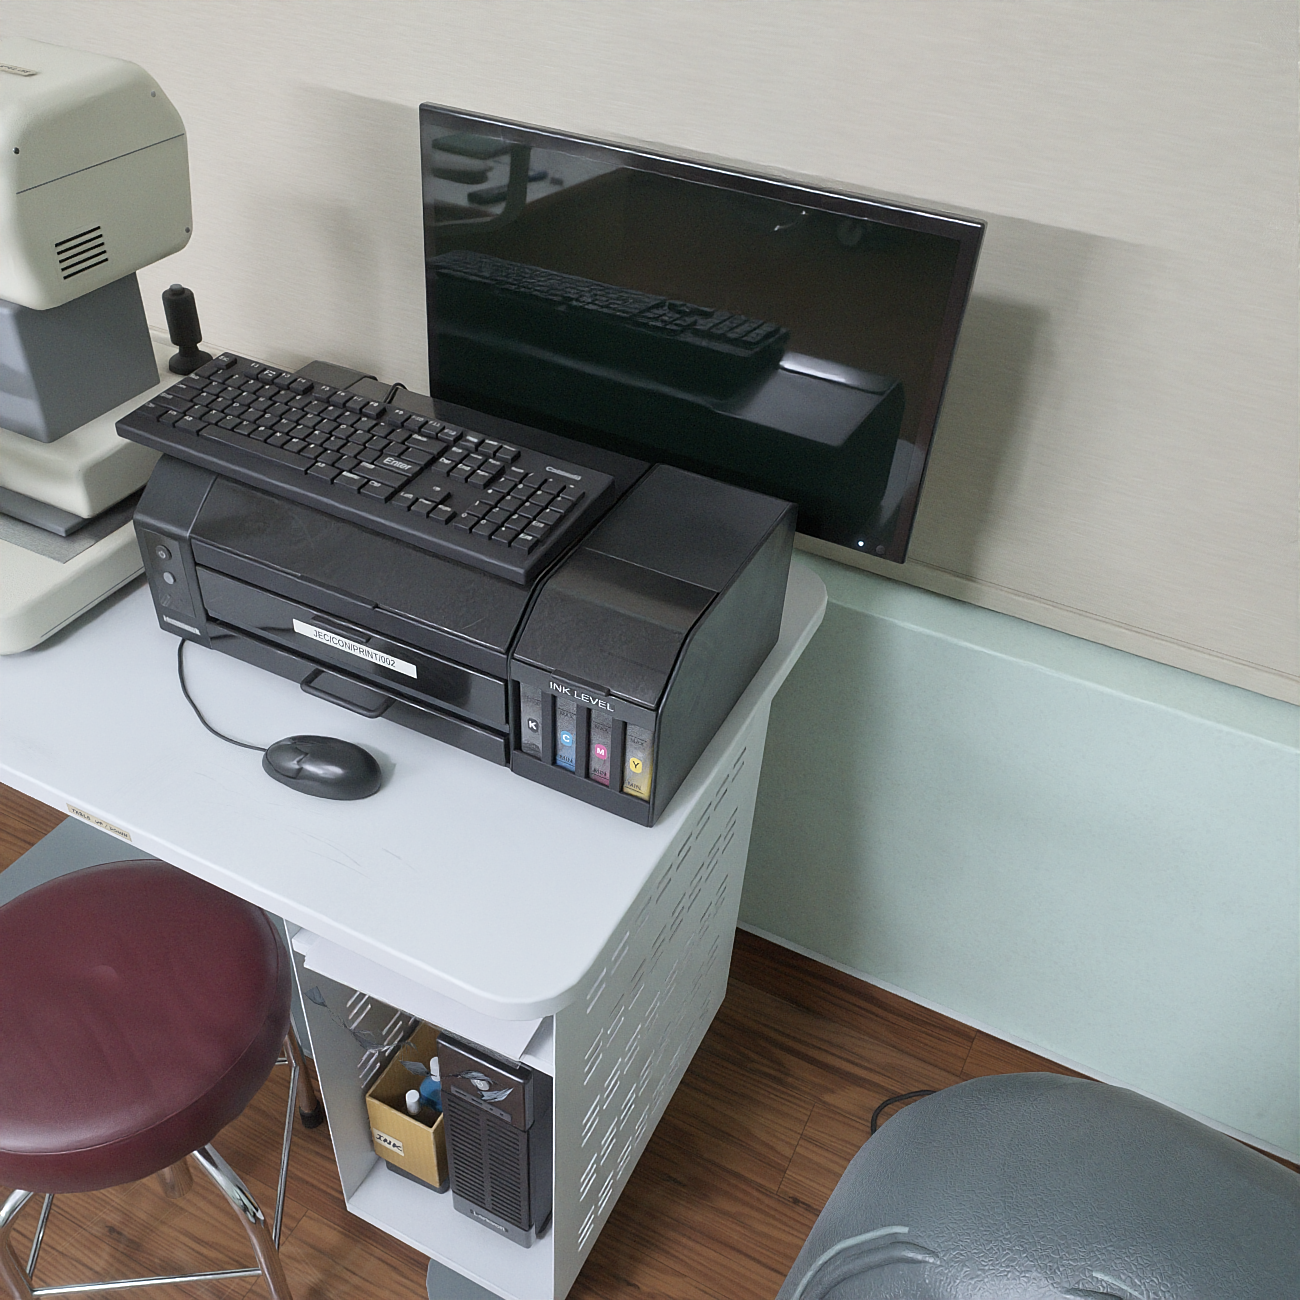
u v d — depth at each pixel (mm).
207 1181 1613
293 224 1559
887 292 1032
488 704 1026
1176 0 1008
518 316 1210
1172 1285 267
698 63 1213
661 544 1045
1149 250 1124
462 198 1168
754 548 1049
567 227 1134
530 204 1139
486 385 1272
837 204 1013
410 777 1062
